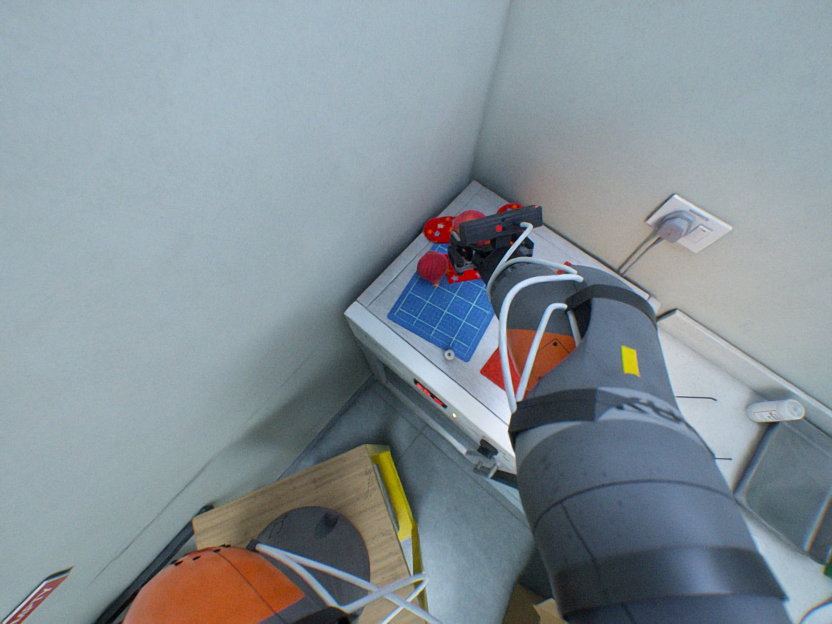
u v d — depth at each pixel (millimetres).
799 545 780
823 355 729
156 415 580
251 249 510
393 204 771
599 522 206
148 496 729
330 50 407
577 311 385
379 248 859
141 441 592
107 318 398
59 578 641
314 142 476
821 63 449
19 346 342
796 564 769
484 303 859
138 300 415
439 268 816
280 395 952
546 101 724
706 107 559
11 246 288
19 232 286
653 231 779
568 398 263
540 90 715
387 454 1549
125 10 254
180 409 623
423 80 579
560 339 387
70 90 258
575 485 219
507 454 774
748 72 499
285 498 719
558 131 755
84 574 724
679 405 882
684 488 203
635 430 227
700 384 901
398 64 509
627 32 555
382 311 851
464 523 1577
